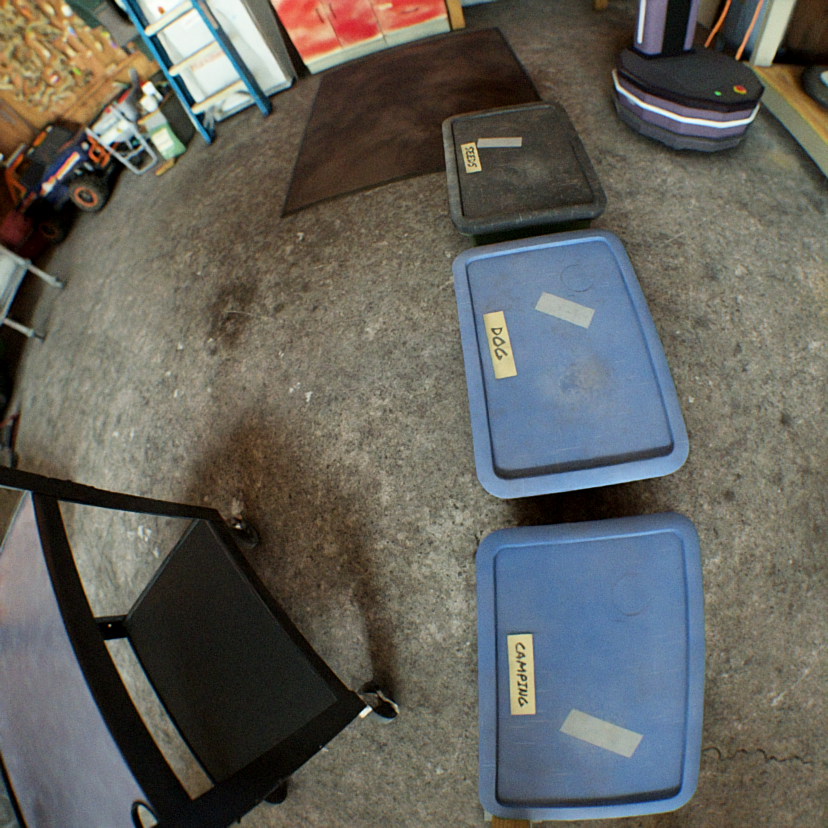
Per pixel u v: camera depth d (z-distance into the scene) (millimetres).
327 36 1819
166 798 267
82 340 1830
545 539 609
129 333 1638
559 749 489
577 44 1473
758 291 865
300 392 1184
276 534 1058
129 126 2083
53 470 1554
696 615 493
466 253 831
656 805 394
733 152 1020
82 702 324
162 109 2020
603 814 415
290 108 1961
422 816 695
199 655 800
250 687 740
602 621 545
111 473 1370
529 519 886
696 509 773
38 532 430
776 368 795
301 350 1236
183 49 1634
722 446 793
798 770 465
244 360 1303
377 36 1854
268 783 383
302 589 984
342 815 737
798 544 658
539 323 739
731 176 995
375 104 1664
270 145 1831
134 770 270
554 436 665
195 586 863
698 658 468
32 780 308
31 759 321
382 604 916
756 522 713
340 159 1548
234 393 1268
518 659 561
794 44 911
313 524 1035
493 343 751
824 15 688
